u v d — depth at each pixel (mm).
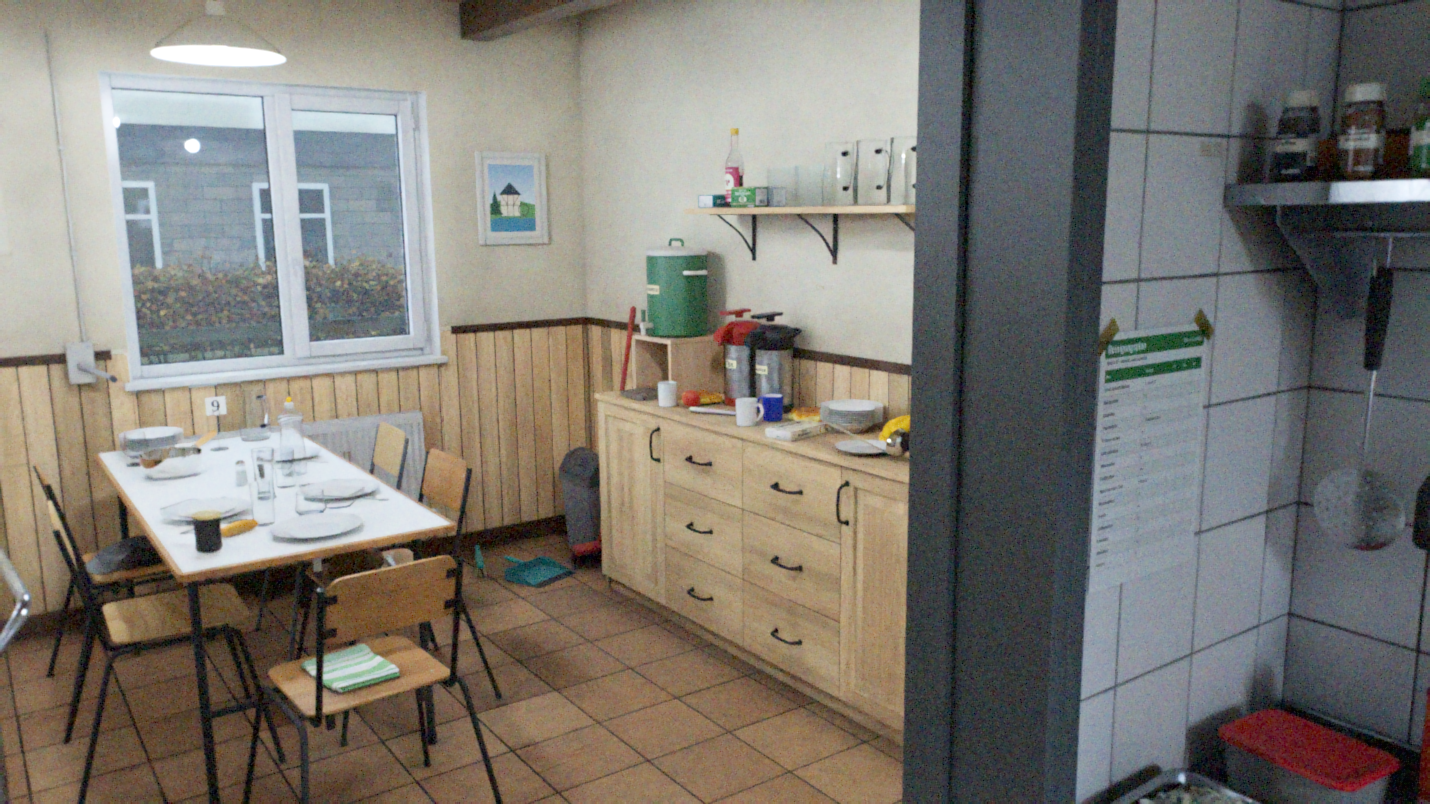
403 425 4968
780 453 3633
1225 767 1468
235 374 4593
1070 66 1084
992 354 1204
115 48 4202
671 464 4205
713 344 4527
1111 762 1306
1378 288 1287
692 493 4105
